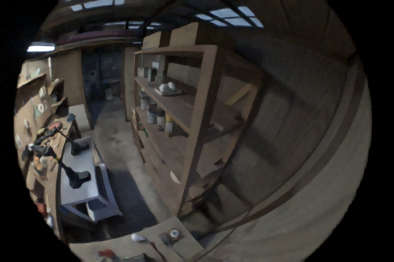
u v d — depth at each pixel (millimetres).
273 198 447
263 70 450
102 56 3205
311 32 172
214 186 1010
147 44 801
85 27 1282
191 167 456
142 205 1236
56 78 1095
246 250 182
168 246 446
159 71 778
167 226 595
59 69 1083
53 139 762
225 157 769
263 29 1398
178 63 1094
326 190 103
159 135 904
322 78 250
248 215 571
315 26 126
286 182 447
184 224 1113
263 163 584
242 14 1192
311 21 120
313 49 238
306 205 144
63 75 1225
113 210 807
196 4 1245
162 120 902
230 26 1899
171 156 736
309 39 223
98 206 779
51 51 526
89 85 3389
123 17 1475
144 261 254
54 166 520
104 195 938
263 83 512
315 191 148
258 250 140
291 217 166
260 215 394
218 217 1055
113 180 1429
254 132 613
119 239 378
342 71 144
